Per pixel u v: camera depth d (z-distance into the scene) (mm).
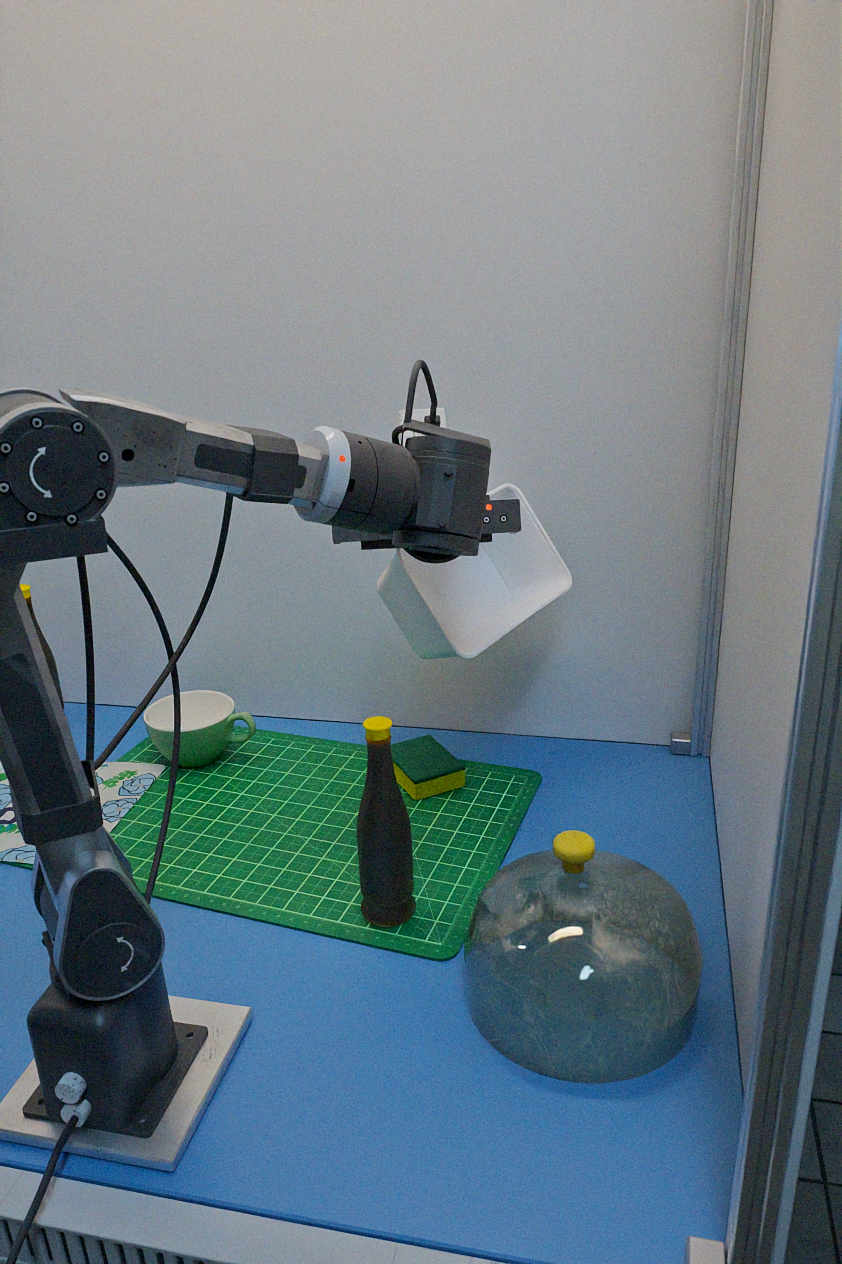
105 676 1175
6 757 519
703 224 850
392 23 844
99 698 1190
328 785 989
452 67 847
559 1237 535
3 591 490
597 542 979
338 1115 616
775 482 623
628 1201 553
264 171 914
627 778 986
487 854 868
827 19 508
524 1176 571
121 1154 584
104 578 1123
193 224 948
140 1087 609
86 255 983
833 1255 1330
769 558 634
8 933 794
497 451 966
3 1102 621
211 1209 561
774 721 575
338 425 992
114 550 611
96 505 481
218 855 881
